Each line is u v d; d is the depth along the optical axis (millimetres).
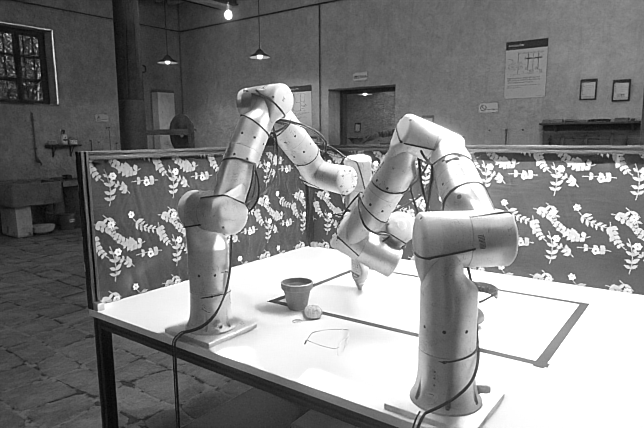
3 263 6158
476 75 6874
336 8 8048
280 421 2266
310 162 1810
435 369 1102
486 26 6714
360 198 1514
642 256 1930
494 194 2227
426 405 1113
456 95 7074
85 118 8954
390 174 1433
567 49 6178
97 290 1832
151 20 9811
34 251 6799
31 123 8255
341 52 8098
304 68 8573
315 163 1837
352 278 2030
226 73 9683
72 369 3323
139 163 1965
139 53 4699
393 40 7535
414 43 7345
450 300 1067
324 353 1446
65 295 4882
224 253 1556
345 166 1807
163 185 2060
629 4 5749
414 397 1147
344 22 7995
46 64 8638
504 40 6601
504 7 6550
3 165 7982
